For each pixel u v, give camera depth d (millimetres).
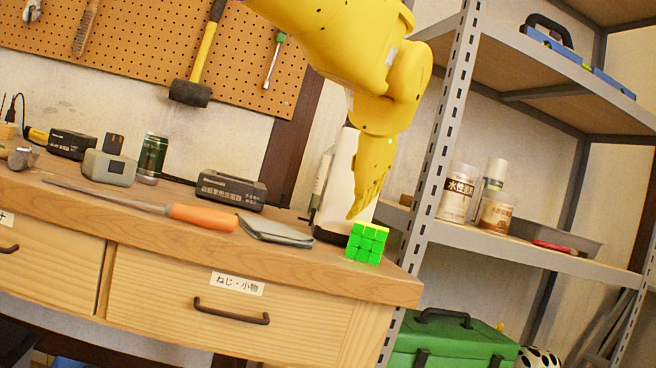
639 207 1556
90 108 1102
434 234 863
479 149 1353
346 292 644
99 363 1167
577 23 1400
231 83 1156
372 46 415
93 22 1056
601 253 1524
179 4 1102
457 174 959
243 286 639
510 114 1366
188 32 1116
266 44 1164
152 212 626
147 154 872
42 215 541
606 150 1479
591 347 1425
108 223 563
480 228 1027
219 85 1150
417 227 851
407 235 864
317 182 1139
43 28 1024
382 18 409
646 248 1494
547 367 1128
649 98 1520
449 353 1027
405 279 666
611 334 1452
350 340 697
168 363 1217
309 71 1214
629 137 1229
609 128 1260
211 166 1190
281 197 1136
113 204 593
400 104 517
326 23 362
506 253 906
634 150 1519
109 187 715
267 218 909
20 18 1003
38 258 570
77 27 1047
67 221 550
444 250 1362
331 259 670
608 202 1506
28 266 567
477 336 1097
